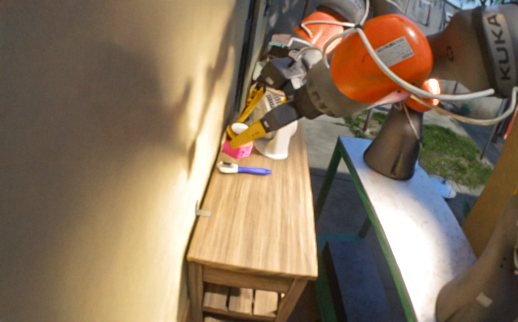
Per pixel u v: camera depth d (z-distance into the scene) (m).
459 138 3.731
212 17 0.555
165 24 0.315
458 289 0.581
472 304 0.509
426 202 1.027
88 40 0.170
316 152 2.743
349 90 0.413
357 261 1.429
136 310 0.360
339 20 0.800
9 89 0.098
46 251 0.152
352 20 0.787
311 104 0.482
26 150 0.126
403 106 1.088
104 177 0.243
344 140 1.324
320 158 2.668
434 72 0.422
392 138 1.093
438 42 0.383
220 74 0.822
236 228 0.781
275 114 0.495
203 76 0.598
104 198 0.247
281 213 0.854
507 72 0.251
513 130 0.919
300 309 1.428
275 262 0.707
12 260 0.109
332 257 1.436
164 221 0.480
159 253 0.470
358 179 1.109
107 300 0.260
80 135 0.191
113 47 0.211
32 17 0.098
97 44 0.184
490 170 3.108
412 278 0.721
